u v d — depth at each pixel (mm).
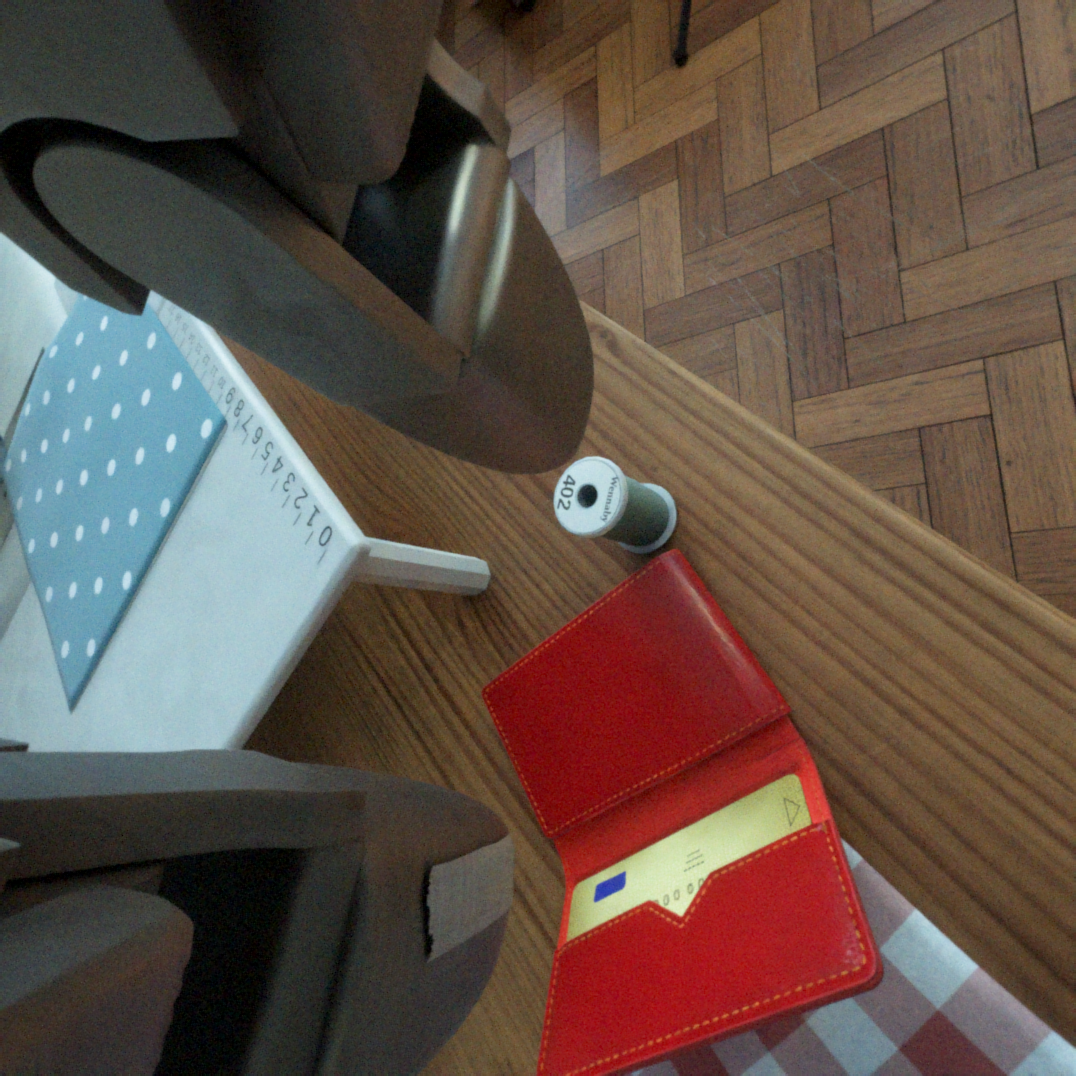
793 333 951
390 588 294
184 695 233
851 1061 166
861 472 868
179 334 281
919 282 863
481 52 1470
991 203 829
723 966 146
